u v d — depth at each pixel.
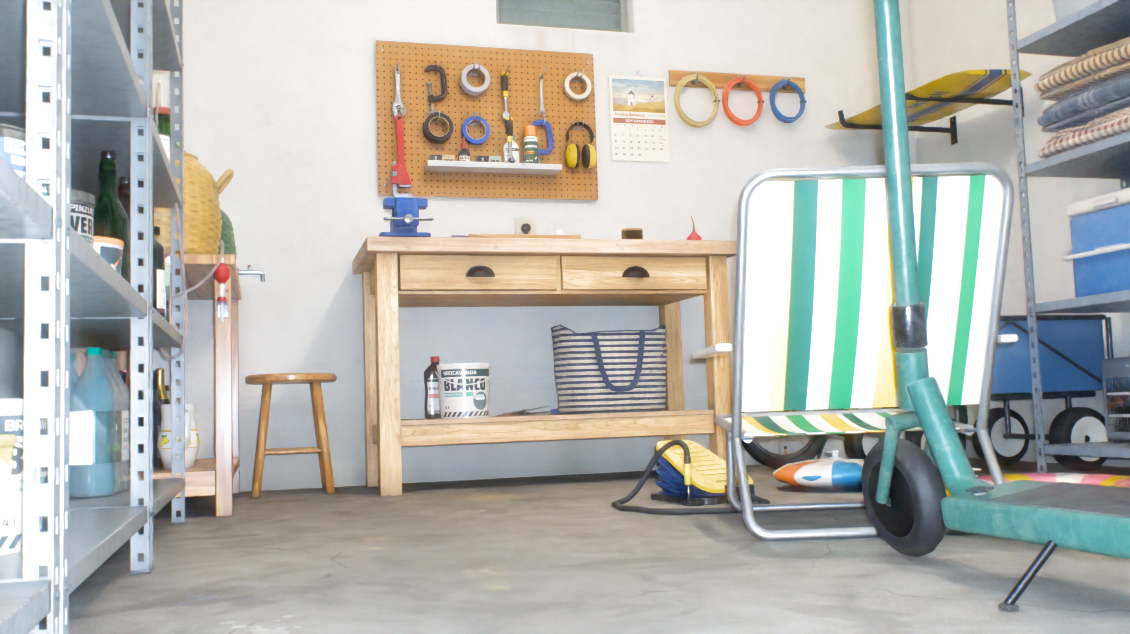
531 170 4.260
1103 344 3.651
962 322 2.157
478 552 2.067
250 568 1.953
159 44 2.713
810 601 1.460
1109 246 3.310
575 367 3.903
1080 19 3.277
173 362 2.866
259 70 4.088
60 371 1.106
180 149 2.918
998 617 1.317
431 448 4.146
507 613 1.447
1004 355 3.531
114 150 2.260
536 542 2.190
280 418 3.999
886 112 1.667
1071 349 3.607
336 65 4.172
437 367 3.739
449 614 1.453
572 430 3.734
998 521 1.468
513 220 4.317
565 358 3.919
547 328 4.317
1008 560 1.756
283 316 4.034
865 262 2.098
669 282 3.870
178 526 2.752
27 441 1.091
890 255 2.096
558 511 2.814
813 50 4.771
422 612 1.474
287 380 3.629
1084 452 3.276
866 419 2.583
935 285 2.122
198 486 2.975
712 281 3.906
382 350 3.552
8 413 1.311
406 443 3.570
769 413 2.664
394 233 3.547
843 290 2.115
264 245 4.037
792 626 1.305
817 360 2.170
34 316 1.103
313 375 3.666
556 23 4.577
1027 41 3.501
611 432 3.773
